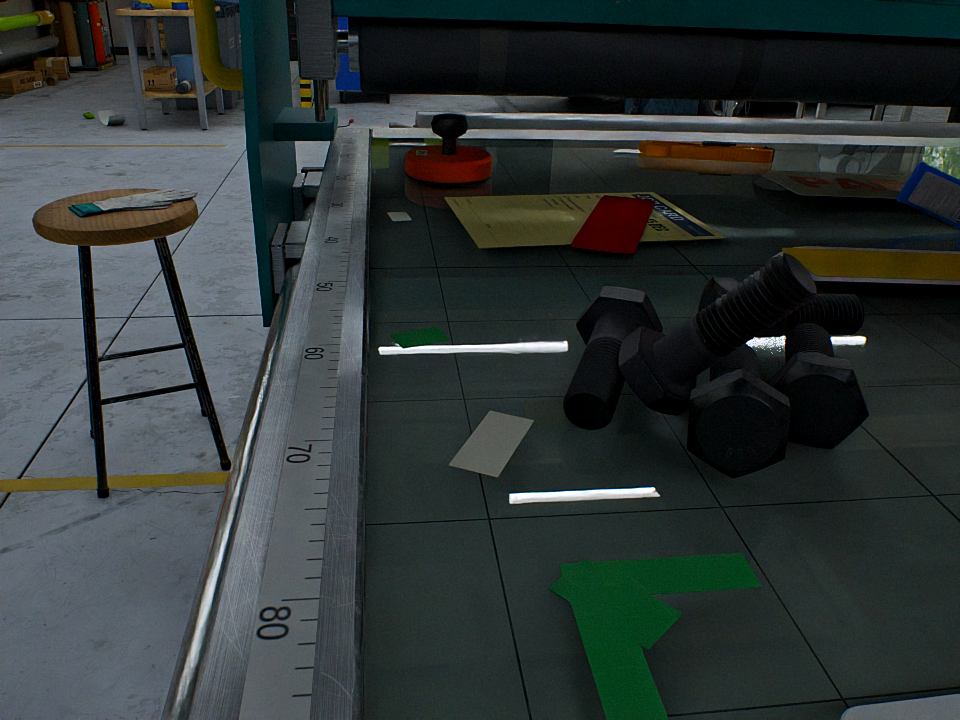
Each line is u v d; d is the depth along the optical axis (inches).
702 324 14.01
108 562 61.87
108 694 50.65
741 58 34.66
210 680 9.17
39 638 54.60
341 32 34.03
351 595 10.51
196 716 8.72
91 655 53.47
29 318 102.99
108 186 163.82
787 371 13.84
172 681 13.53
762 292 13.13
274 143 34.09
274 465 13.17
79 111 243.79
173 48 242.49
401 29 32.62
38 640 54.43
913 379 17.68
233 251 129.20
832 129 46.84
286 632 9.87
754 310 13.34
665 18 33.11
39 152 190.97
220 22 241.04
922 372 18.02
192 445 77.31
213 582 15.46
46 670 52.14
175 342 97.92
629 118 45.77
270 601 10.34
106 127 221.37
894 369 18.11
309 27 32.16
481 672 9.91
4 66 286.26
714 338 13.81
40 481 71.04
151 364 92.41
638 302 16.04
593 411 14.18
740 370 12.87
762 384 12.76
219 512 17.73
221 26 241.62
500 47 33.29
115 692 50.82
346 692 9.09
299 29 32.15
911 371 18.05
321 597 10.46
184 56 231.07
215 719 8.69
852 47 35.07
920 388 17.30
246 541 11.42
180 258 125.44
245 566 10.94
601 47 33.78
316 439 13.91
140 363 92.54
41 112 240.87
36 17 300.05
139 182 167.40
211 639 9.73
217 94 241.29
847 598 11.29
